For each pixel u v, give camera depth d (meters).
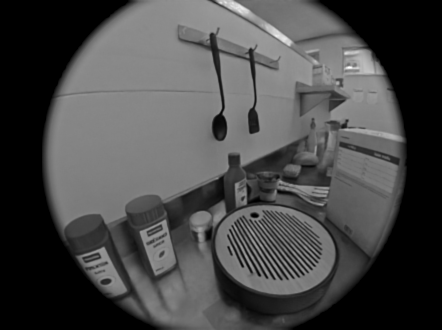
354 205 0.355
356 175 0.347
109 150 0.333
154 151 0.411
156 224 0.291
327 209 0.456
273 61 0.717
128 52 0.324
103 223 0.251
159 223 0.296
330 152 1.131
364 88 3.011
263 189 0.558
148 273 0.318
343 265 0.299
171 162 0.452
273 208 0.443
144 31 0.337
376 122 3.013
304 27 2.932
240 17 0.557
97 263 0.226
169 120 0.428
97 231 0.228
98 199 0.328
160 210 0.299
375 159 0.294
